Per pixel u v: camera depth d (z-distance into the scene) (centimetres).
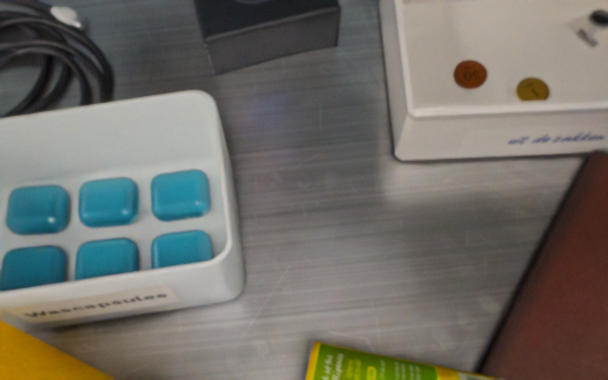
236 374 33.7
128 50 42.9
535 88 39.1
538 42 40.9
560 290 33.3
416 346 33.7
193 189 35.6
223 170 30.2
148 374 33.9
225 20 38.3
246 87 41.1
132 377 33.9
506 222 36.3
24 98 41.0
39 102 40.7
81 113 32.3
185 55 42.4
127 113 33.0
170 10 44.1
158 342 34.6
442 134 34.9
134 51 42.8
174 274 28.7
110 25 43.9
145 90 41.5
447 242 36.0
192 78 41.6
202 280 30.3
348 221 36.9
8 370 25.9
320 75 41.1
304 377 26.2
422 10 42.5
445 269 35.4
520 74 40.0
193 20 43.6
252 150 39.2
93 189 36.0
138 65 42.3
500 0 42.5
